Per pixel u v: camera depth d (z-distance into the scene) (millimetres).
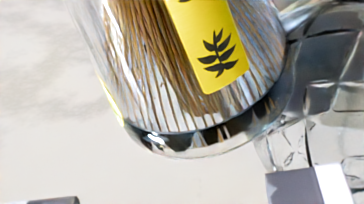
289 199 150
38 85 302
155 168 351
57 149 324
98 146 331
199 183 367
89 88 312
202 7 231
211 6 232
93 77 310
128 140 335
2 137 310
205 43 238
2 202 329
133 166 345
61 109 313
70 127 320
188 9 229
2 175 321
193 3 229
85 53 302
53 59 298
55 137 320
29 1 281
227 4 235
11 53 290
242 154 366
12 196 329
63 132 320
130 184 351
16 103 303
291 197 150
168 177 357
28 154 320
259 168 376
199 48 238
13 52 290
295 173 156
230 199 381
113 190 349
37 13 285
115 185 348
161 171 353
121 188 350
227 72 247
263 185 384
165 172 355
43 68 299
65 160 329
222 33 239
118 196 352
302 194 150
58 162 328
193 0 228
